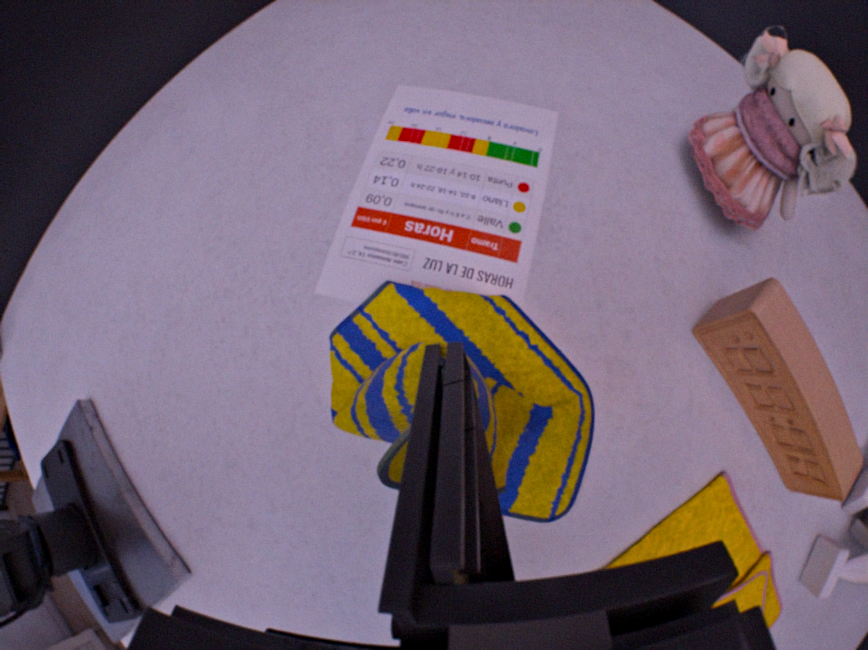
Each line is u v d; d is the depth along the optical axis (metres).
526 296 0.252
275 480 0.240
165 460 0.248
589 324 0.245
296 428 0.246
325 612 0.219
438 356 0.105
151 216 0.292
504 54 0.296
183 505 0.240
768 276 0.240
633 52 0.291
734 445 0.220
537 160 0.270
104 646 0.806
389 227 0.267
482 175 0.270
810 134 0.125
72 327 0.280
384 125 0.286
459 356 0.104
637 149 0.268
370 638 0.213
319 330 0.258
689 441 0.224
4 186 0.214
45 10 0.118
